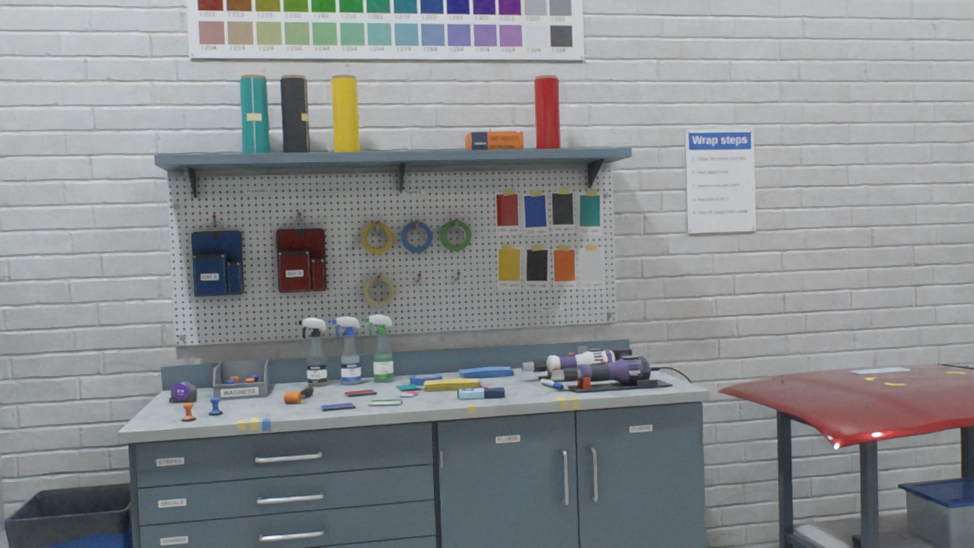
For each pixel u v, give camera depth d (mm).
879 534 3111
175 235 3181
